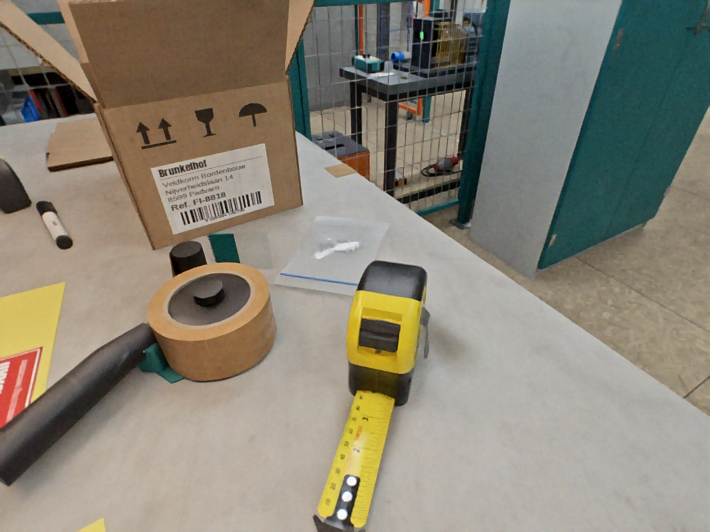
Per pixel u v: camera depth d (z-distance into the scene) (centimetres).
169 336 30.5
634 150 166.2
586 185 161.2
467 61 190.4
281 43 43.3
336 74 402.5
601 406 30.8
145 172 44.2
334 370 34.0
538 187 166.3
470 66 185.1
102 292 42.9
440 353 35.3
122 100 39.5
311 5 45.8
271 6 39.6
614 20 123.3
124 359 31.0
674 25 136.0
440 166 227.6
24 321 39.4
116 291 43.0
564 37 138.0
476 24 184.0
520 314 39.1
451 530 24.2
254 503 25.7
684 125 177.1
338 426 29.9
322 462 27.7
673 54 144.6
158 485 26.7
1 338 37.6
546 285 182.0
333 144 189.8
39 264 47.3
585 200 167.1
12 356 35.6
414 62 186.9
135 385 33.2
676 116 169.3
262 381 33.3
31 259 48.2
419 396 31.8
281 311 40.0
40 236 52.4
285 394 32.2
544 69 147.9
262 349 34.4
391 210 56.3
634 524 24.3
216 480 26.9
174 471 27.4
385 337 27.5
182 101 42.7
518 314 39.1
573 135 146.2
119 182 65.5
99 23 33.3
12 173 56.2
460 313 39.4
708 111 387.1
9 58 130.2
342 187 62.5
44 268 46.6
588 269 190.9
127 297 42.2
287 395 32.1
